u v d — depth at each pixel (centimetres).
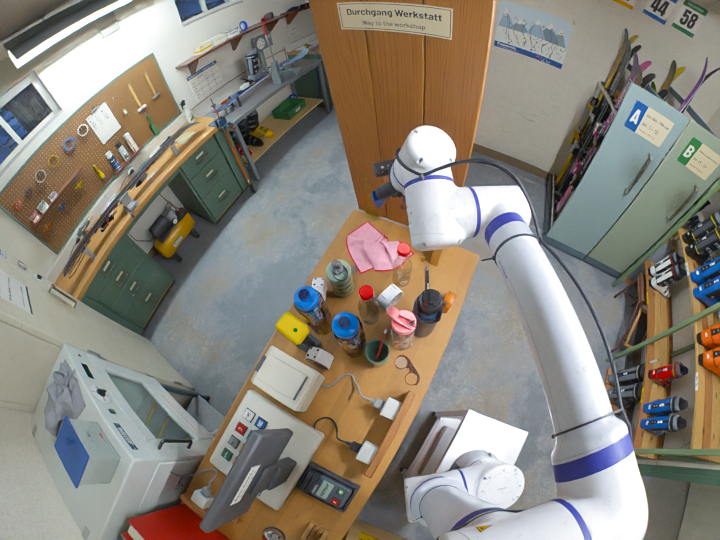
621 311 179.3
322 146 301.5
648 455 82.1
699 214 107.5
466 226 49.9
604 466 17.2
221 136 209.7
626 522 11.6
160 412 111.9
